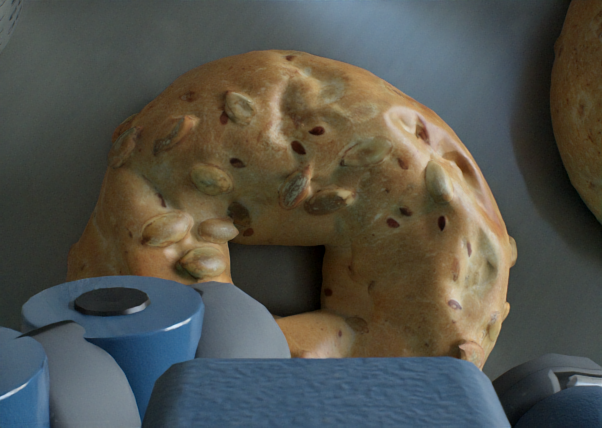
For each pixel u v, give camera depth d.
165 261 0.193
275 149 0.194
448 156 0.209
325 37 0.229
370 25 0.232
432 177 0.203
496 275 0.207
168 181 0.194
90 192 0.213
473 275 0.206
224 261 0.197
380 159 0.199
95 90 0.215
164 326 0.110
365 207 0.203
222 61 0.202
